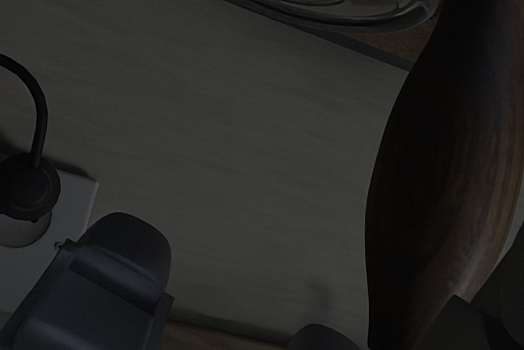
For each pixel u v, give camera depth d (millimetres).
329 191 515
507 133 127
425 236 125
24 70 396
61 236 443
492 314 52
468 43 131
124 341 129
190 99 481
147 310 162
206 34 485
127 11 467
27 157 412
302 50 508
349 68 521
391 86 532
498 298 53
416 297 127
